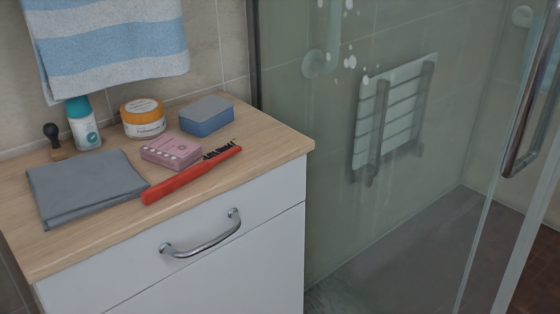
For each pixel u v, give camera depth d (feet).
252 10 3.127
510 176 2.090
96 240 2.004
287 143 2.679
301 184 2.886
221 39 3.146
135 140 2.720
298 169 2.800
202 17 2.981
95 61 2.349
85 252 1.983
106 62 2.388
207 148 2.638
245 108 3.069
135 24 2.414
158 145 2.529
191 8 2.904
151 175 2.413
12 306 2.972
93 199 2.181
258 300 3.122
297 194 2.904
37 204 2.219
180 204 2.220
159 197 2.228
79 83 2.332
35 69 2.463
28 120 2.550
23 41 2.368
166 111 3.036
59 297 2.054
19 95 2.465
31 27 2.087
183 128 2.784
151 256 2.308
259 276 3.010
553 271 5.647
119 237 2.066
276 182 2.712
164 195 2.249
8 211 2.177
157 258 2.341
